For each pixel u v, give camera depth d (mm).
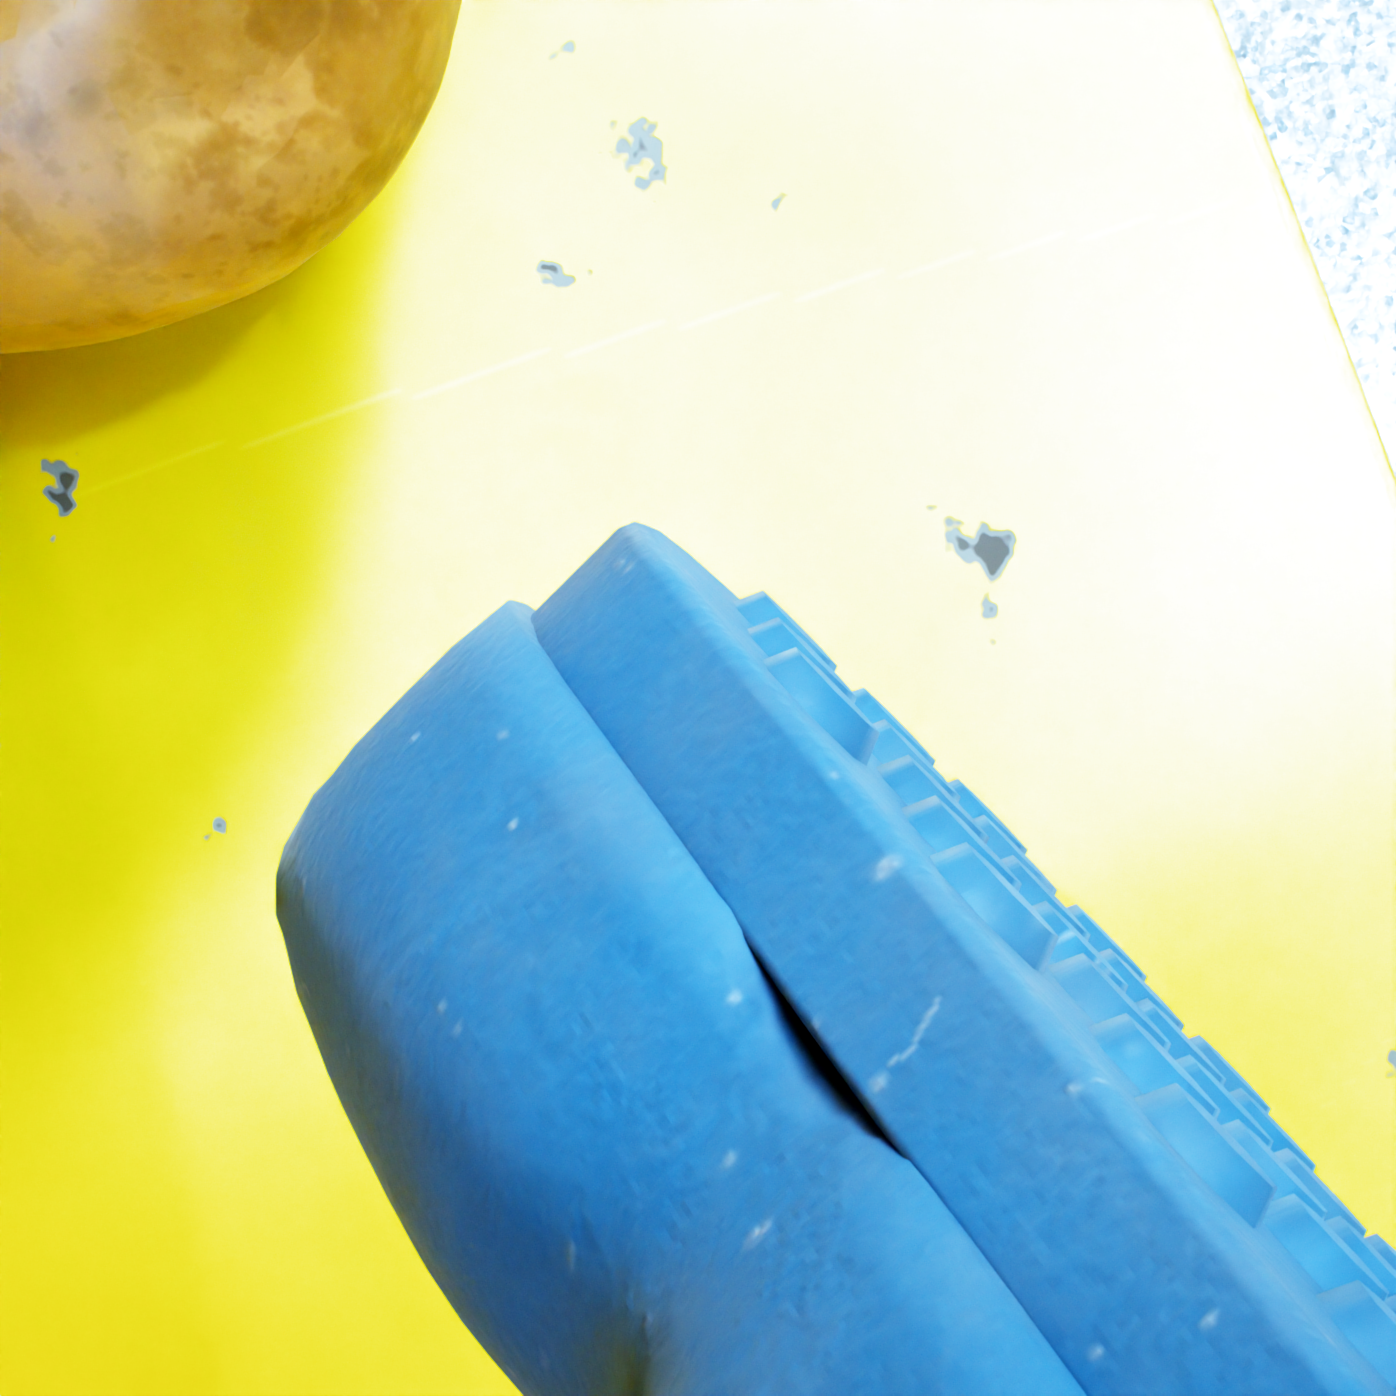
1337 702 234
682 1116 59
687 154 241
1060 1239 51
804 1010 58
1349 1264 55
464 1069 64
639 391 241
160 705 243
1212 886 235
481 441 241
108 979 242
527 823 66
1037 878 73
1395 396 748
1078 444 237
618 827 64
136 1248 241
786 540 239
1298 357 236
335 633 242
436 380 242
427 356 242
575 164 242
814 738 63
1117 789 236
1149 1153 51
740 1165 58
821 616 238
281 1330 239
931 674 237
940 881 59
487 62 243
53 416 245
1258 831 235
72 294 206
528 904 64
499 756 68
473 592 241
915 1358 51
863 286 239
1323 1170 233
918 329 239
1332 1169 233
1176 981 234
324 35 202
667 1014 61
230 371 243
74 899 242
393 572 241
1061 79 239
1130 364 237
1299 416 236
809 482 239
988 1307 50
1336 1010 233
